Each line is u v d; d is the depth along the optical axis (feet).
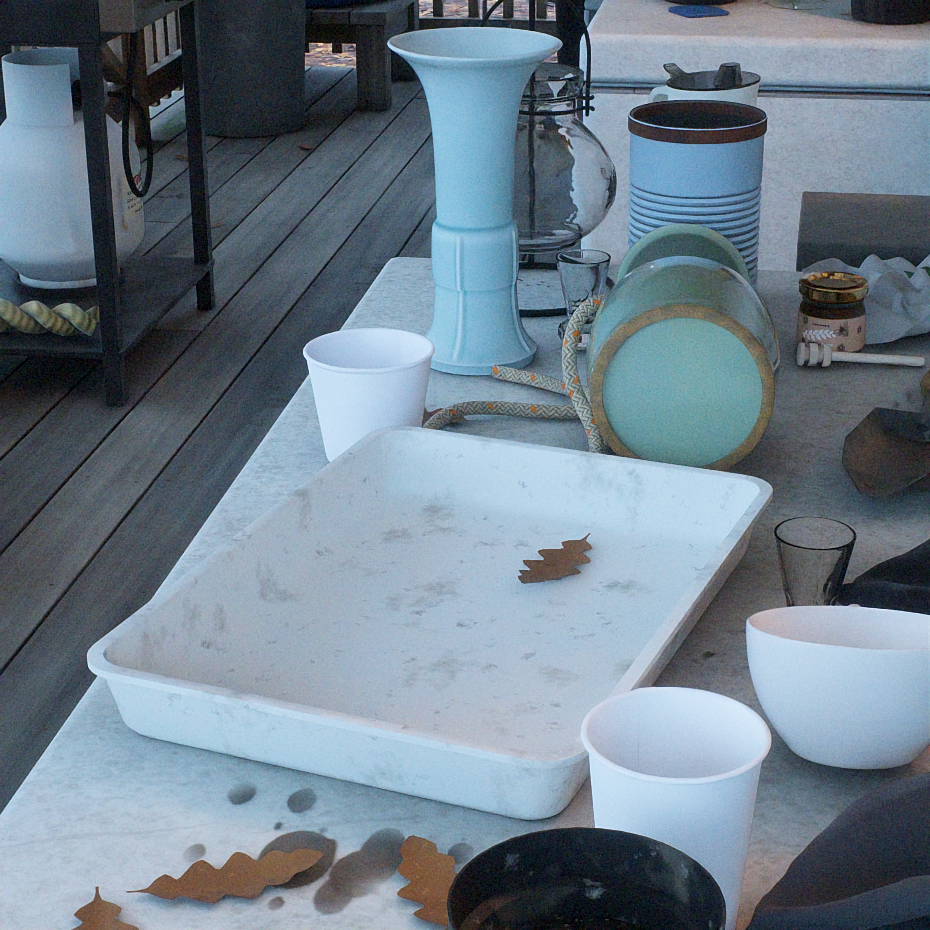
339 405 4.364
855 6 7.777
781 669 3.107
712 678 3.530
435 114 4.875
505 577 3.905
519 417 4.764
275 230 15.556
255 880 2.948
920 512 4.211
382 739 3.110
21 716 8.362
